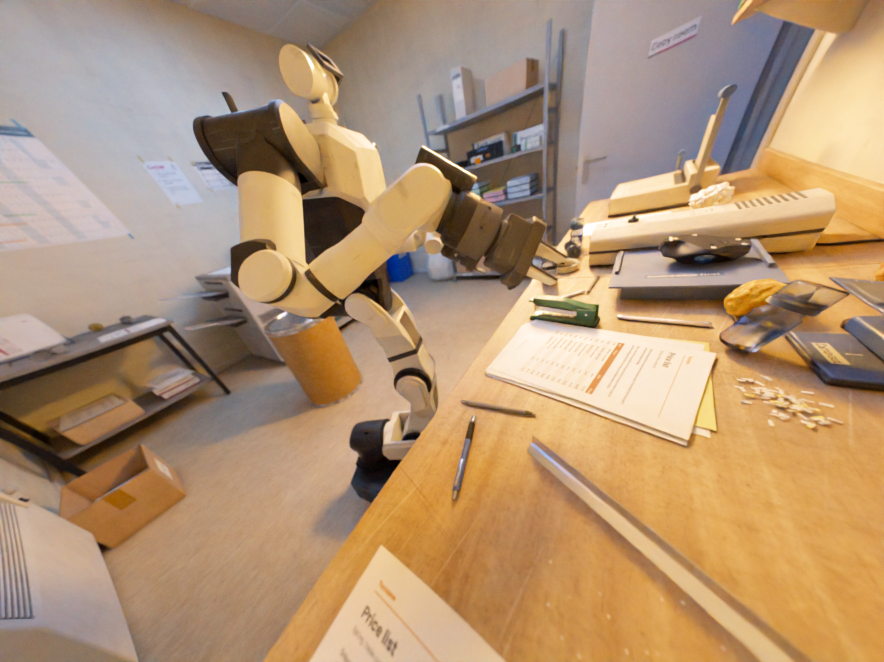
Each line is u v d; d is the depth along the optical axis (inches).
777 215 26.87
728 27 74.93
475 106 114.12
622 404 16.66
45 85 83.47
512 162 117.10
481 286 131.23
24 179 81.14
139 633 45.63
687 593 10.34
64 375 87.37
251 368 110.60
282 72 23.21
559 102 100.37
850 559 10.75
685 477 13.13
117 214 91.21
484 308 110.08
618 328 23.40
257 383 99.22
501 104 96.01
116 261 91.56
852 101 38.34
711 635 9.68
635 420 15.62
